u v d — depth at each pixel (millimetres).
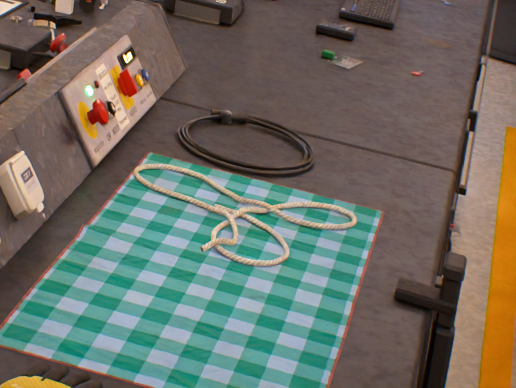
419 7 4365
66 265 2306
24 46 3179
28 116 2541
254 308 2276
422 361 4213
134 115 2966
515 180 6836
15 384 1878
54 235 2407
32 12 3616
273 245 2518
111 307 2197
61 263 2310
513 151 7235
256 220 2584
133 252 2394
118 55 3004
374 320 2312
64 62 2856
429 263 2564
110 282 2276
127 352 2075
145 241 2443
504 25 8790
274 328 2224
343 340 2226
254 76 3431
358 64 3677
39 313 2141
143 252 2401
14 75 3140
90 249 2377
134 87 2950
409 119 3322
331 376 2111
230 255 2430
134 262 2359
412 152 3109
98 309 2184
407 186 2909
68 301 2192
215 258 2426
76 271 2292
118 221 2502
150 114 3053
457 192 5828
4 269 2258
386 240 2629
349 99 3388
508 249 6020
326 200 2758
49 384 1904
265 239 2537
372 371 2150
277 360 2128
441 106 3458
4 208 2338
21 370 1981
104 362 2037
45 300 2182
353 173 2926
